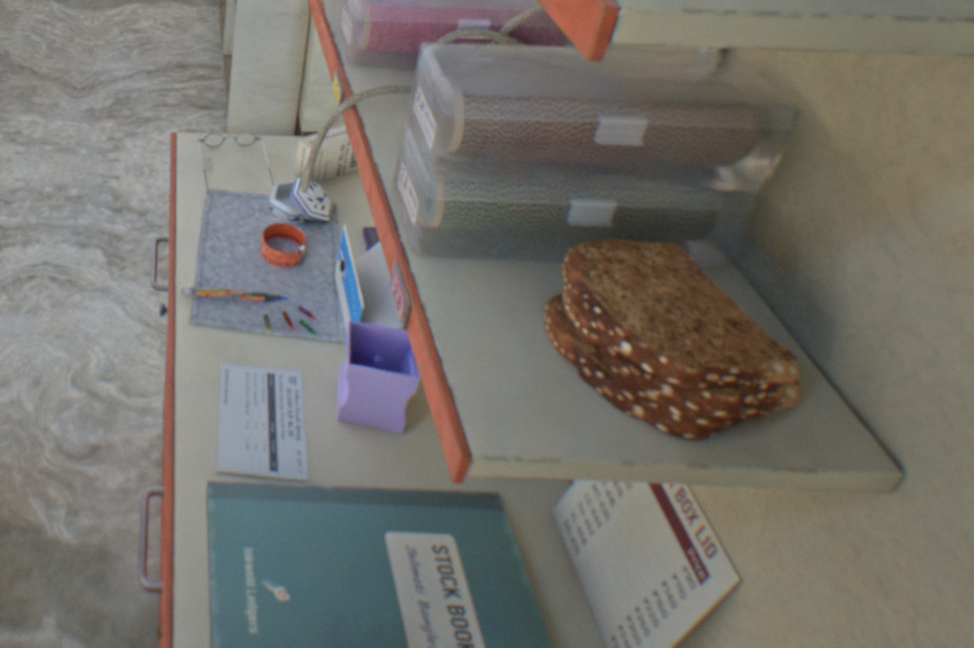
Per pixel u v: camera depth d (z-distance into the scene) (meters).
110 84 3.270
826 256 0.601
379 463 0.964
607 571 0.819
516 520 0.909
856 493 0.569
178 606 0.825
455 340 0.614
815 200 0.613
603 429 0.552
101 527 1.753
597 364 0.583
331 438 0.990
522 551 0.880
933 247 0.519
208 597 0.833
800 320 0.624
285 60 2.842
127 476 1.853
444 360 0.598
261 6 2.746
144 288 2.342
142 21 3.736
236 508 0.889
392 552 0.853
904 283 0.538
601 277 0.604
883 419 0.550
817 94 0.615
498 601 0.814
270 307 1.161
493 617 0.802
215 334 1.122
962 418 0.496
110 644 1.562
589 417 0.560
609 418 0.560
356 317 1.064
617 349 0.559
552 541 0.890
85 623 1.592
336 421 1.011
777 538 0.639
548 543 0.888
